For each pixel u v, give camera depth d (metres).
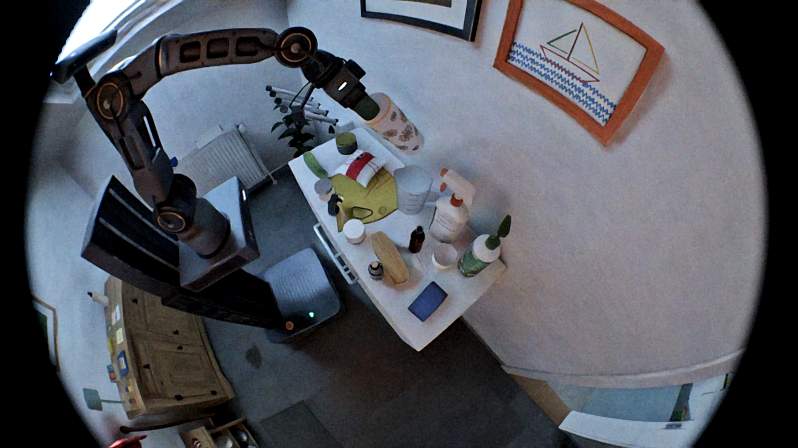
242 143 1.289
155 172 0.228
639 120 0.152
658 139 0.134
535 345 0.693
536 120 0.325
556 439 0.709
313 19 0.698
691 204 0.103
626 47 0.102
